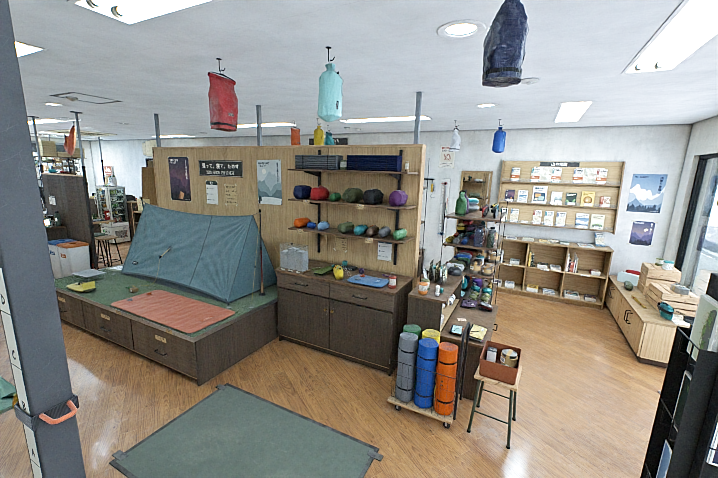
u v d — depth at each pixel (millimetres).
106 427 2315
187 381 2837
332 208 3540
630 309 3707
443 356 2319
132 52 2154
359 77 2568
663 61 2063
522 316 4364
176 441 2210
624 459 2179
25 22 1741
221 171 4196
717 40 1706
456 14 1513
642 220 4543
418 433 2345
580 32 1661
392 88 2872
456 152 5499
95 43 2013
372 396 2718
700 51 1856
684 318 3253
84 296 3450
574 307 4721
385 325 2907
